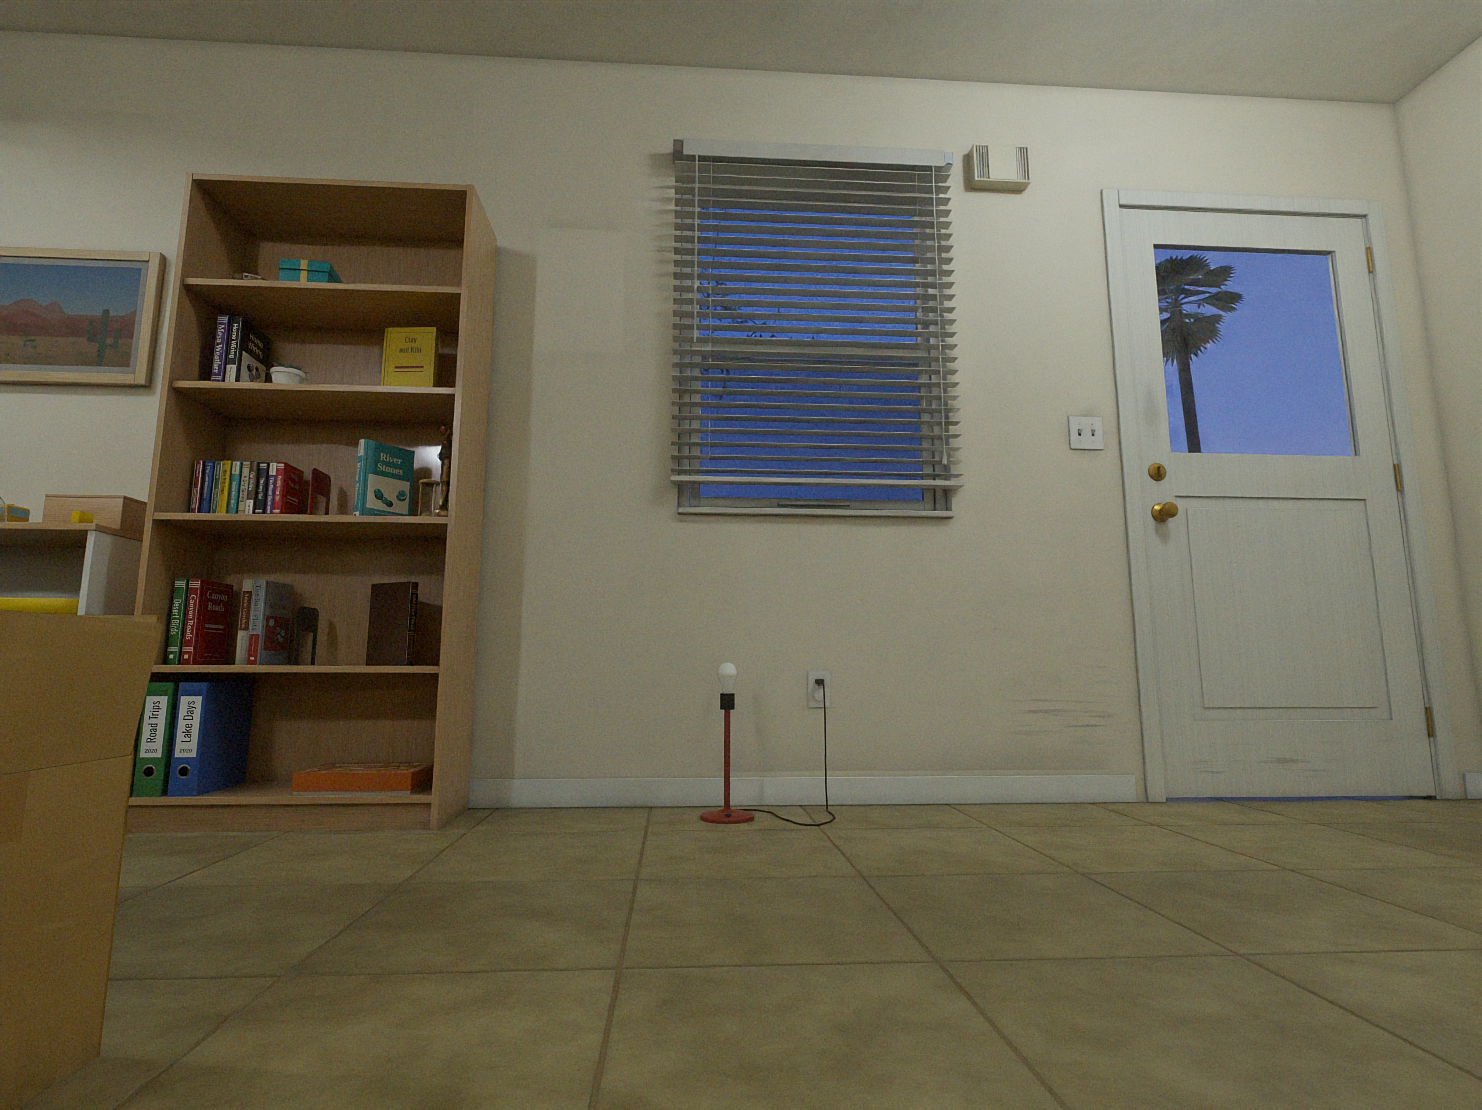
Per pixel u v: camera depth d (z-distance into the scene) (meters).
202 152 2.524
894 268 2.564
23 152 2.484
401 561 2.329
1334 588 2.561
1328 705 2.500
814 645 2.416
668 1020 0.913
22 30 2.541
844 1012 0.936
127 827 1.928
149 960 1.094
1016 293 2.641
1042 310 2.638
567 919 1.277
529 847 1.783
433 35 2.557
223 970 1.059
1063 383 2.603
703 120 2.660
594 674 2.358
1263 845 1.824
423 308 2.279
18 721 0.719
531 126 2.614
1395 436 2.648
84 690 0.791
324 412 2.300
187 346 2.158
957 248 2.651
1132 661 2.475
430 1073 0.793
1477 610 2.537
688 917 1.288
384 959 1.100
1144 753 2.422
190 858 1.673
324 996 0.977
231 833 1.923
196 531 2.209
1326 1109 0.733
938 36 2.555
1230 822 2.095
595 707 2.344
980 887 1.469
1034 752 2.411
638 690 2.360
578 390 2.488
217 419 2.302
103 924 0.831
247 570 2.296
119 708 0.841
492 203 2.564
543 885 1.474
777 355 2.518
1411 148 2.787
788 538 2.461
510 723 2.320
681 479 2.405
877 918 1.286
